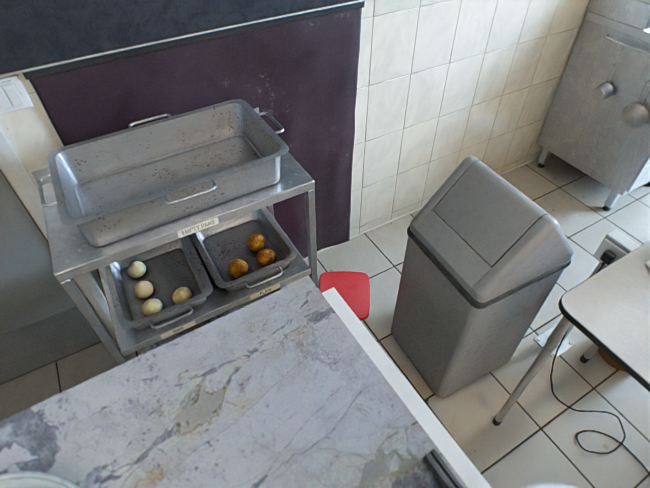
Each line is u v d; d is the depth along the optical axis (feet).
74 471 2.150
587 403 5.290
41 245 4.566
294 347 2.644
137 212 3.142
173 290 4.317
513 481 4.689
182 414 2.356
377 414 2.352
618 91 6.728
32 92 3.646
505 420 5.157
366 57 5.180
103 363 5.711
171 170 3.839
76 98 3.822
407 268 4.878
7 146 3.762
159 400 2.411
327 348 2.638
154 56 3.936
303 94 5.018
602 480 4.678
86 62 3.659
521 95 7.261
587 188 8.227
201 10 3.858
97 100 3.924
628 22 6.231
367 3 4.733
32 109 3.725
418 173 7.160
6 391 5.432
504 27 6.042
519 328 4.907
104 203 3.531
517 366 5.651
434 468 2.098
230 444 2.244
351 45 4.922
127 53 3.779
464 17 5.561
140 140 3.792
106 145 3.666
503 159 8.262
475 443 4.974
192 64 4.161
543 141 8.279
